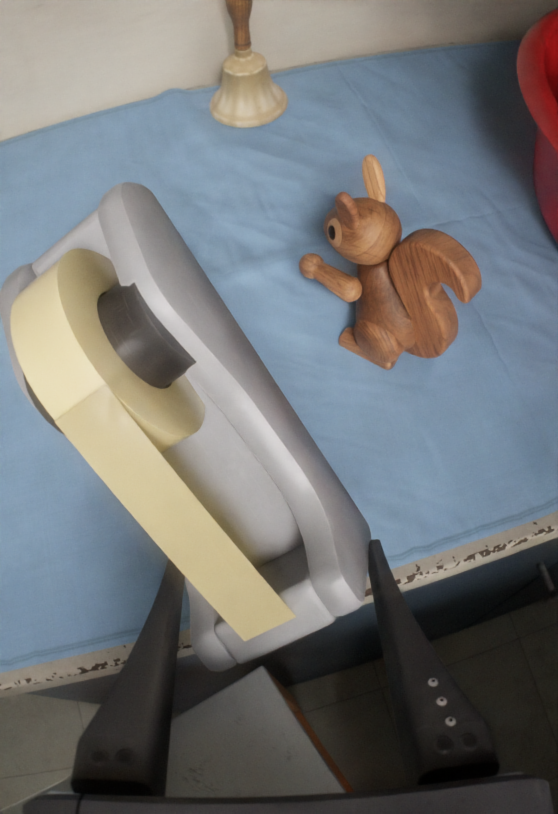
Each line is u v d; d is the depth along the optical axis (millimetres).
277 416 202
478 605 818
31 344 162
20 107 618
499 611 1051
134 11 566
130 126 627
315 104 631
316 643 640
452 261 361
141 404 170
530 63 440
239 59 576
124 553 418
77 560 416
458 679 1198
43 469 449
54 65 590
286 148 598
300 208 559
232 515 216
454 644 1232
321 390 471
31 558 417
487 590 693
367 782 1111
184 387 201
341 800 119
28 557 418
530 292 506
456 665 1212
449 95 634
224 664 191
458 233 539
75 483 443
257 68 580
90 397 160
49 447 457
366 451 446
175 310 176
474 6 657
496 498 426
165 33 599
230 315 216
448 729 140
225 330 202
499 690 1182
